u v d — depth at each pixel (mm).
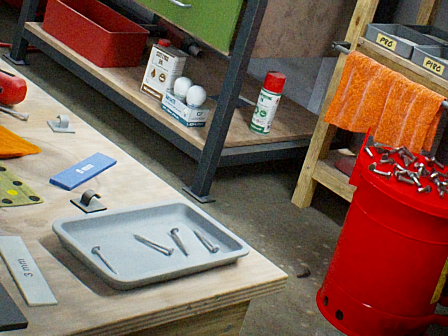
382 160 2507
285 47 3057
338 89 2936
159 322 845
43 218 925
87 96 3502
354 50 2923
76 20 3403
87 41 3367
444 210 2370
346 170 3040
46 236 895
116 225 939
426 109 2742
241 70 2887
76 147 1094
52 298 800
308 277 2717
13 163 1013
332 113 2951
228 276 924
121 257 893
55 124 1129
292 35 3058
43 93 1214
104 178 1042
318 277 2734
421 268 2429
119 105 3219
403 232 2405
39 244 879
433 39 3048
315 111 3594
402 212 2398
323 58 3573
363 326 2471
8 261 833
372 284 2450
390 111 2819
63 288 824
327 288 2559
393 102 2814
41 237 891
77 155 1076
